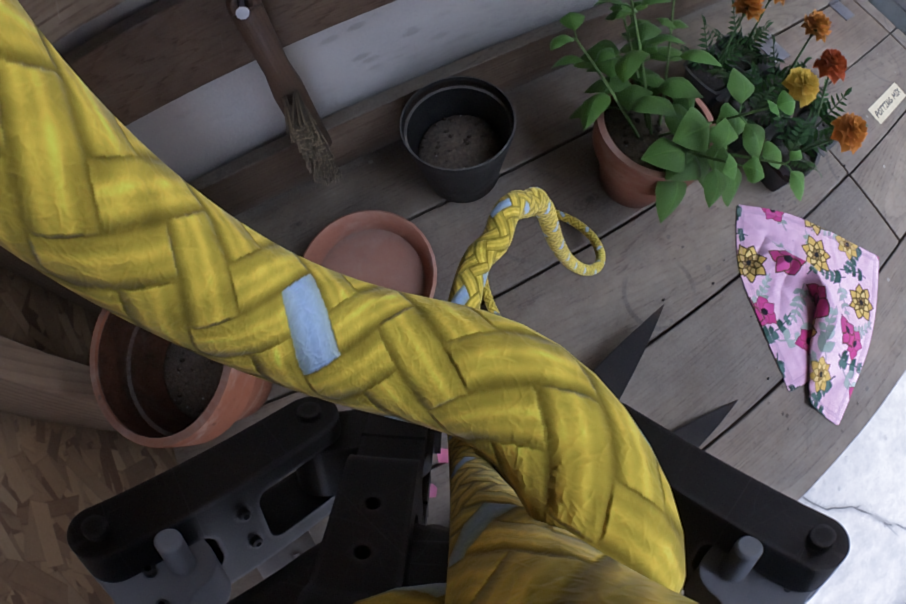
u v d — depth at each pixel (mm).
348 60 434
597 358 377
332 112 477
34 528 199
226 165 442
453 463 78
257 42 307
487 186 455
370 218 453
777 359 347
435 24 451
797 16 605
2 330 295
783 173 410
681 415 337
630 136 405
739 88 304
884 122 481
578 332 392
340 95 464
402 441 74
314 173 388
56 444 291
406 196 486
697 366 359
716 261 412
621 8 376
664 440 70
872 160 451
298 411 78
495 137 460
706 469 61
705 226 435
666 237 433
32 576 159
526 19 506
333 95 459
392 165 509
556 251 241
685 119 321
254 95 408
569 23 346
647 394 352
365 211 450
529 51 512
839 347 328
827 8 617
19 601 128
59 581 181
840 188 436
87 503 281
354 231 459
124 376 303
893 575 554
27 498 214
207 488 57
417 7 423
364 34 419
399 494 57
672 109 342
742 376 346
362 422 85
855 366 324
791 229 418
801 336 354
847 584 606
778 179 423
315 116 398
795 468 287
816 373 324
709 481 58
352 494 56
